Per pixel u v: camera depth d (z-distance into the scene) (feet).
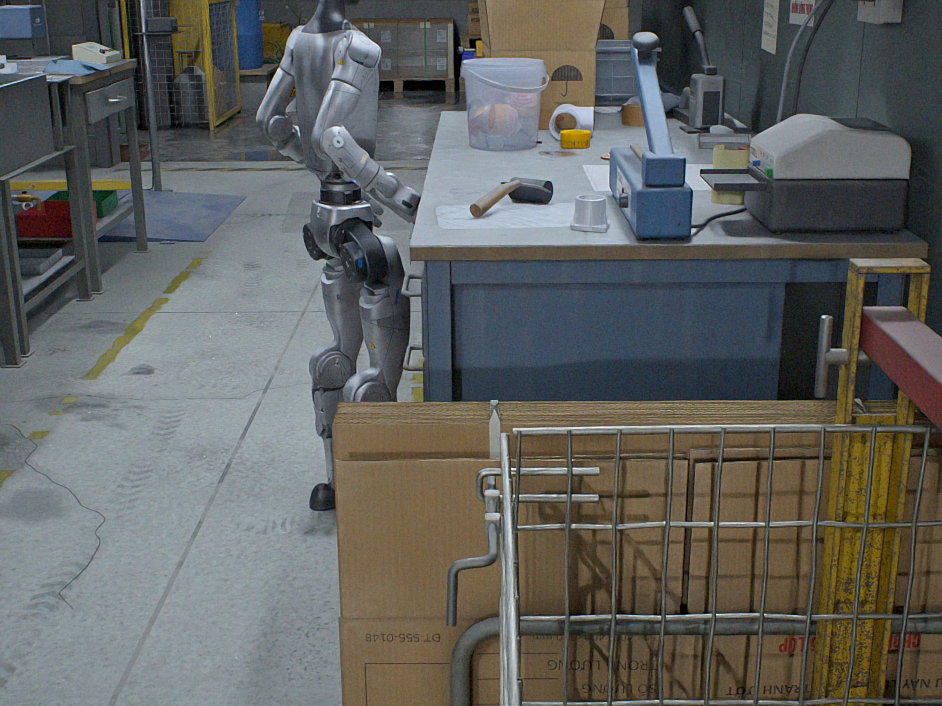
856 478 4.057
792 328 8.749
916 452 4.490
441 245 6.069
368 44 7.966
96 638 7.944
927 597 4.632
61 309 15.368
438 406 4.741
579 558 4.531
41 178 24.482
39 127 14.261
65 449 10.997
